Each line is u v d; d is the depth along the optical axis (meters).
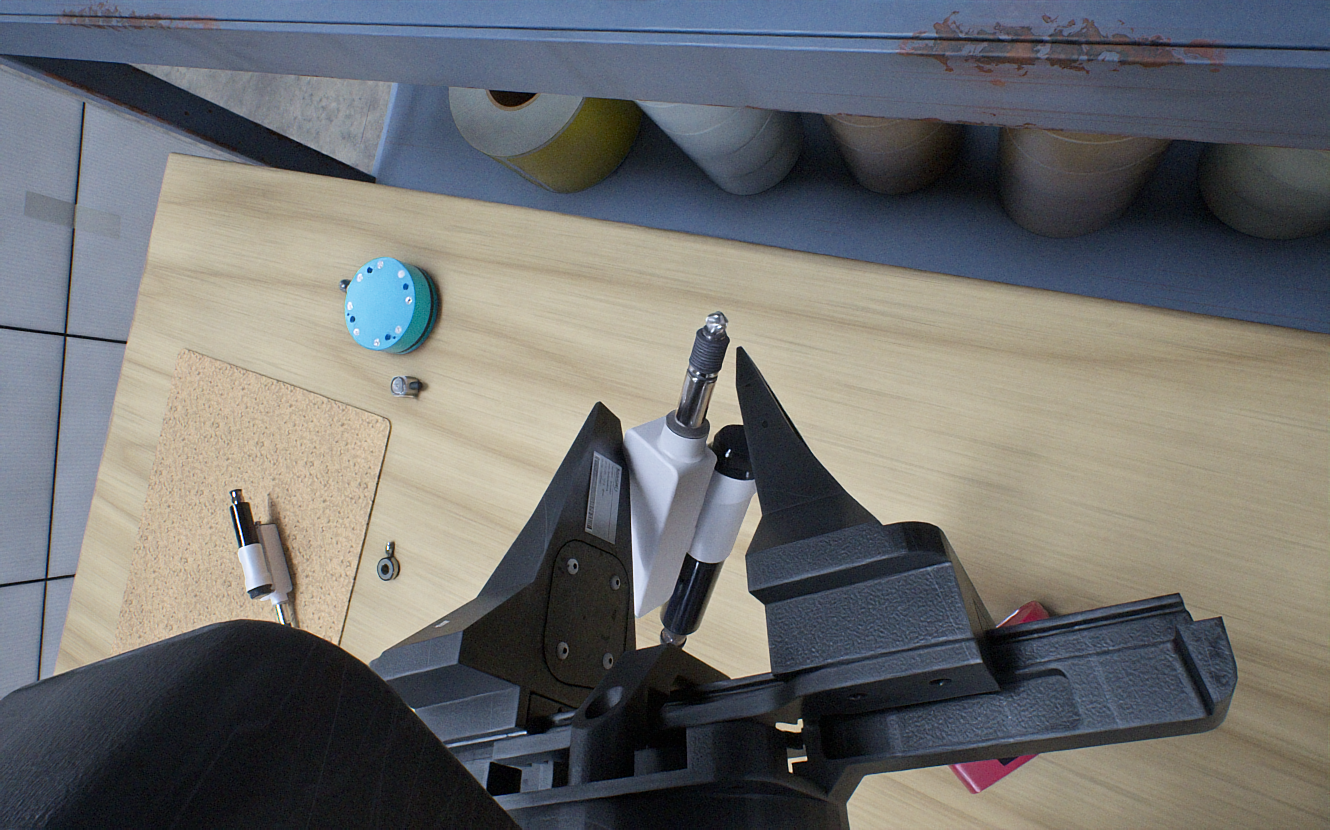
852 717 0.112
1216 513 0.337
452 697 0.139
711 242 0.453
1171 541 0.344
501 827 0.054
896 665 0.092
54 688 0.055
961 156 0.604
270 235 0.627
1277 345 0.332
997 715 0.102
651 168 0.726
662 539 0.186
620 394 0.473
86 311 1.325
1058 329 0.370
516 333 0.511
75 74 0.595
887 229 0.625
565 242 0.499
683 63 0.260
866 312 0.411
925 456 0.392
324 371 0.588
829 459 0.414
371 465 0.556
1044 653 0.101
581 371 0.486
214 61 0.413
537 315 0.505
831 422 0.415
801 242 0.656
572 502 0.162
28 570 1.242
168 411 0.665
